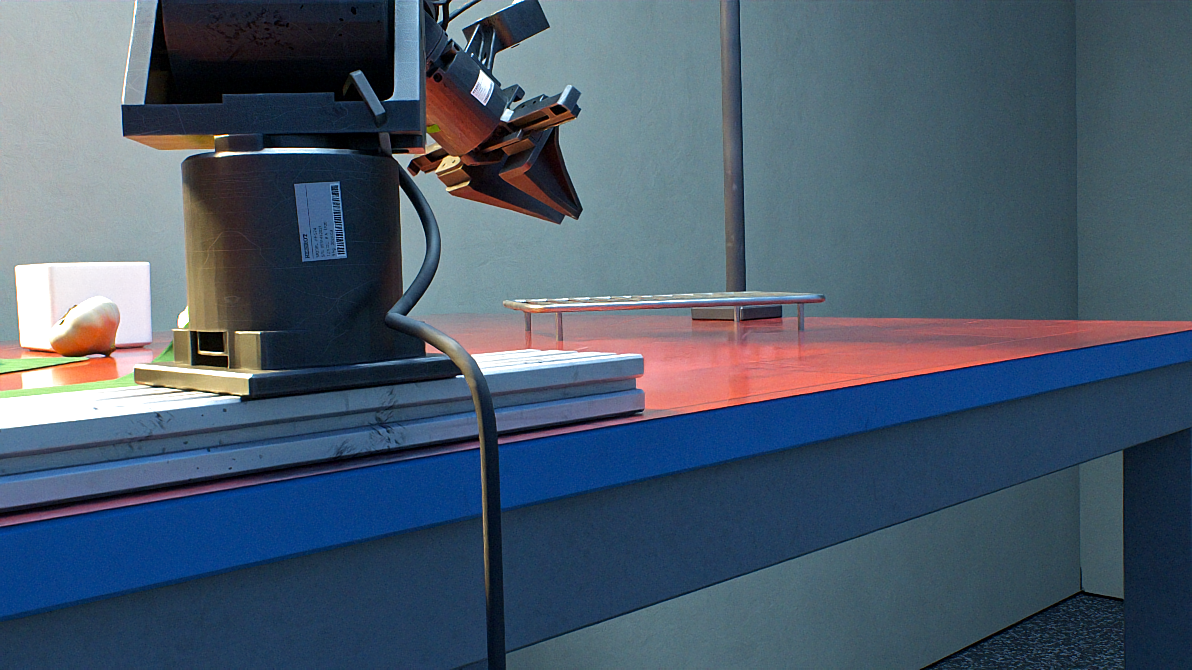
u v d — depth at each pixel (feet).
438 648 1.117
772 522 1.487
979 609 8.301
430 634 1.110
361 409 1.061
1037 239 8.825
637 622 5.876
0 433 0.845
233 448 0.974
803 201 6.780
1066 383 2.019
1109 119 9.071
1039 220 8.843
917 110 7.621
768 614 6.616
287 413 1.008
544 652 5.446
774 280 6.603
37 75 3.855
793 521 1.519
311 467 1.019
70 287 2.800
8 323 3.806
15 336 3.821
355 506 1.011
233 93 1.122
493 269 5.199
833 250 6.995
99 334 2.581
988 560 8.380
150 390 1.062
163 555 0.891
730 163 3.457
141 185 4.101
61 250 3.917
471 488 1.101
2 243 3.789
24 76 3.827
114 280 2.870
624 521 1.295
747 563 1.452
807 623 6.875
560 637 5.515
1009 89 8.481
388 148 1.094
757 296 2.920
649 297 3.033
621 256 5.754
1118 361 2.177
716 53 6.224
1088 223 9.233
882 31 7.321
